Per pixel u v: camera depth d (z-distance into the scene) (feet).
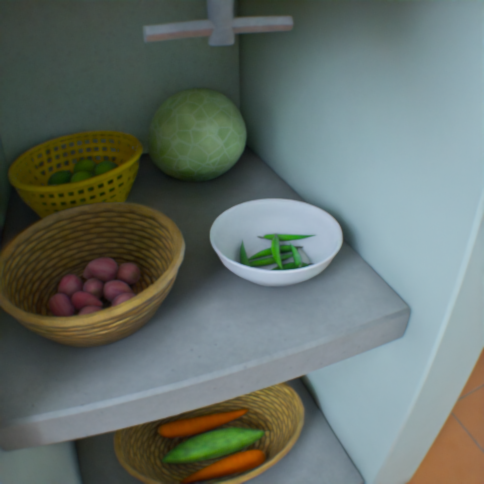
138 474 1.832
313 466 2.105
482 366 2.898
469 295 1.265
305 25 1.668
